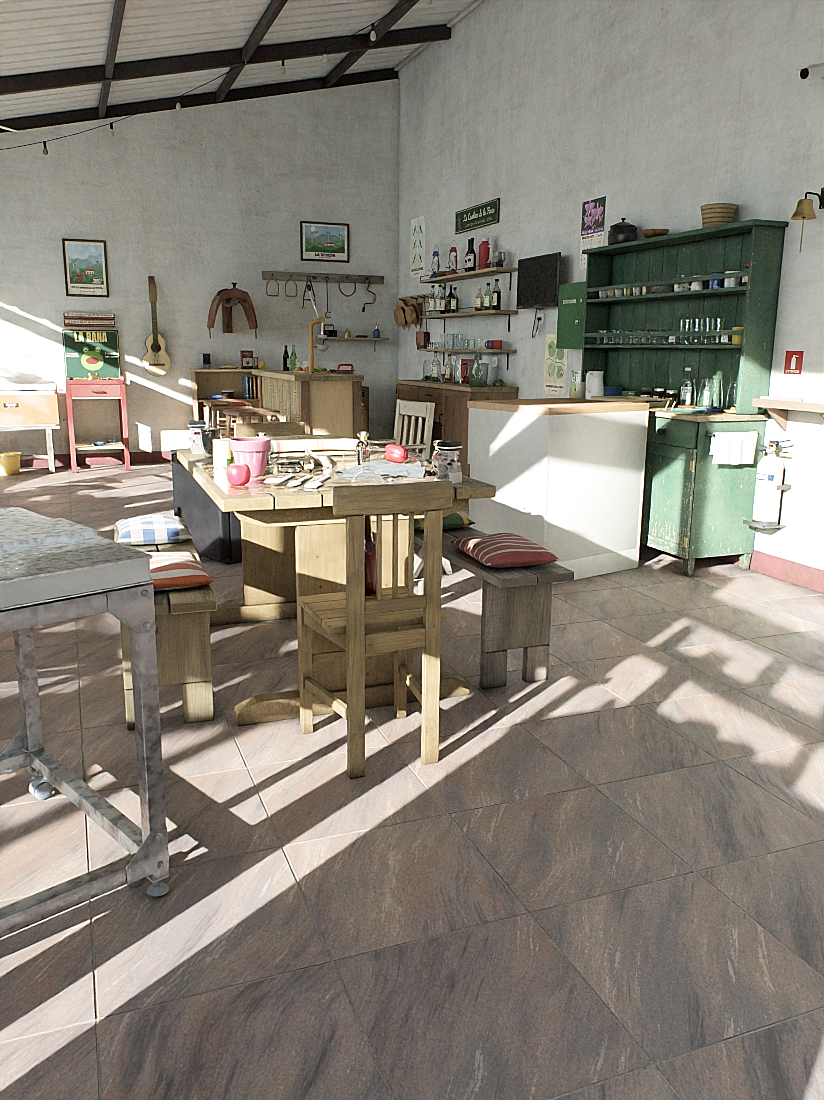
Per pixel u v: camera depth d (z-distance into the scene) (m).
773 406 4.538
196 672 2.870
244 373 9.483
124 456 9.165
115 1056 1.539
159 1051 1.551
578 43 6.259
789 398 4.528
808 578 4.632
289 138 9.158
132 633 1.843
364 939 1.850
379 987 1.712
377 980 1.730
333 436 3.928
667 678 3.343
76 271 8.689
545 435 4.455
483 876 2.076
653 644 3.729
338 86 9.264
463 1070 1.517
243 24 6.944
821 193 4.373
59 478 8.174
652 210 5.620
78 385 8.389
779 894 2.018
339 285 9.589
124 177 8.677
